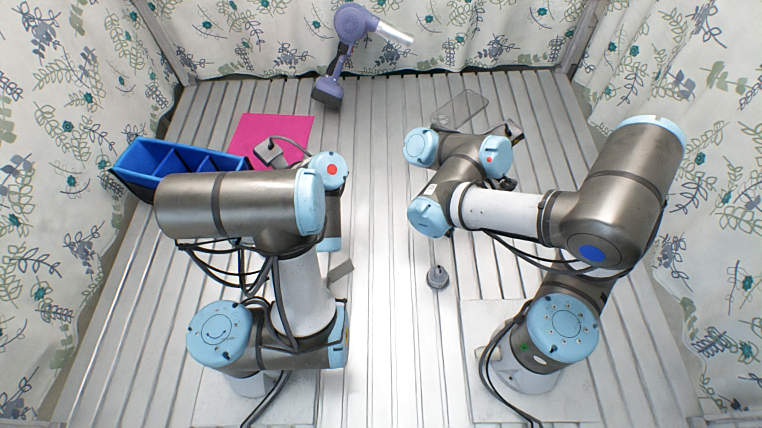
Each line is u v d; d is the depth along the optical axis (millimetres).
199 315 540
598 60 1004
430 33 1041
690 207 706
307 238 435
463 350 720
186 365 714
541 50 1088
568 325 514
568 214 378
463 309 737
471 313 732
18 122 656
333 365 537
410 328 734
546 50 1088
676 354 692
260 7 982
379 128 1021
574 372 670
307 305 490
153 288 799
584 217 357
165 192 400
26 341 644
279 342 504
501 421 634
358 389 680
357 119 1059
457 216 489
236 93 1118
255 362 533
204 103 1100
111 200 869
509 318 701
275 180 402
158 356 724
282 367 540
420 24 1023
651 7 764
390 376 690
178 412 672
